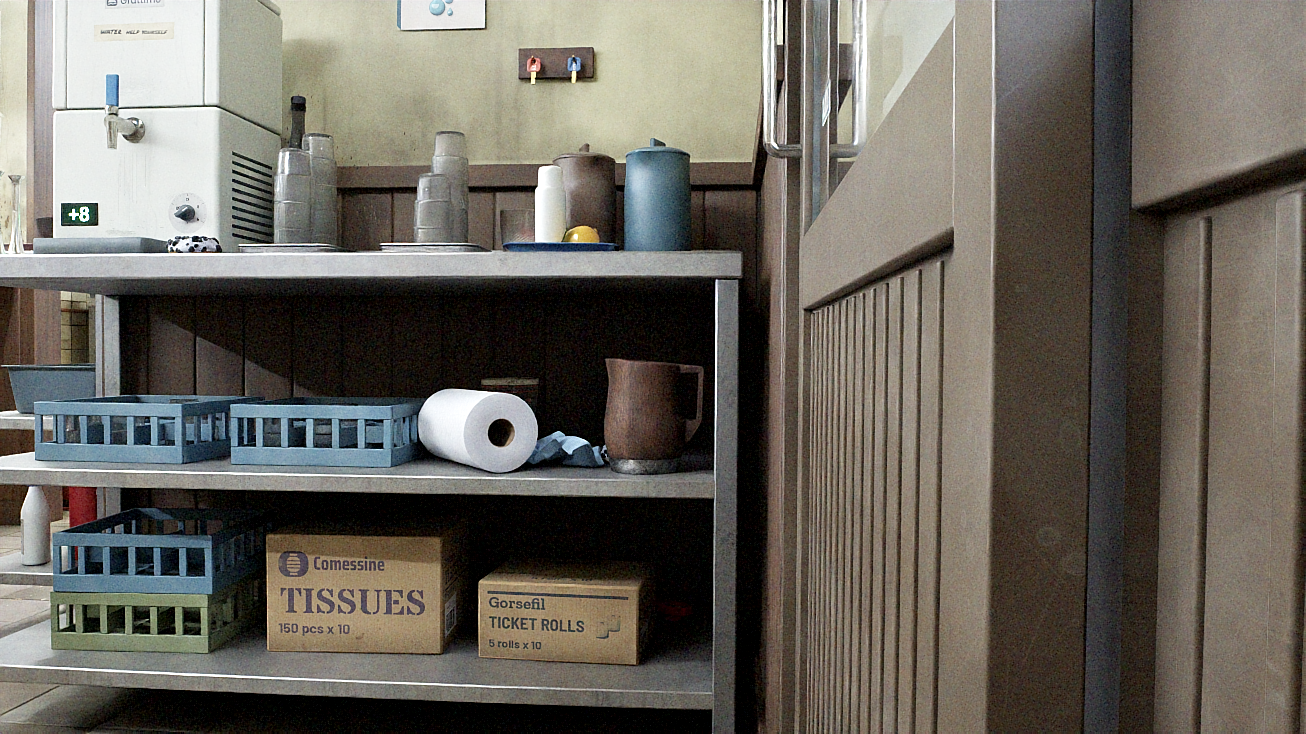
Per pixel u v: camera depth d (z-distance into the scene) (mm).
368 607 1680
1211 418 281
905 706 515
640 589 1643
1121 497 318
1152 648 316
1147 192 300
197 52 1711
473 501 2031
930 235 408
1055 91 310
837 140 891
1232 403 269
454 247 1612
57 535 1670
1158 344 314
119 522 1872
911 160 451
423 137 2022
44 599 2558
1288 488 236
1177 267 304
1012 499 314
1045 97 310
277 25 1932
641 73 1986
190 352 2069
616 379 1577
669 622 1894
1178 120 279
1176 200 289
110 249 1597
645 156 1753
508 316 2017
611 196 1837
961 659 347
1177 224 304
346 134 2034
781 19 1222
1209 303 282
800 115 1158
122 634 1674
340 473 1552
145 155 1723
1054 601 313
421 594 1678
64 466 1608
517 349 2017
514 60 2005
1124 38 317
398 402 1901
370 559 1678
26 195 3565
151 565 1857
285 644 1685
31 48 3551
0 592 2621
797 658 1140
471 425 1539
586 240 1700
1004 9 311
